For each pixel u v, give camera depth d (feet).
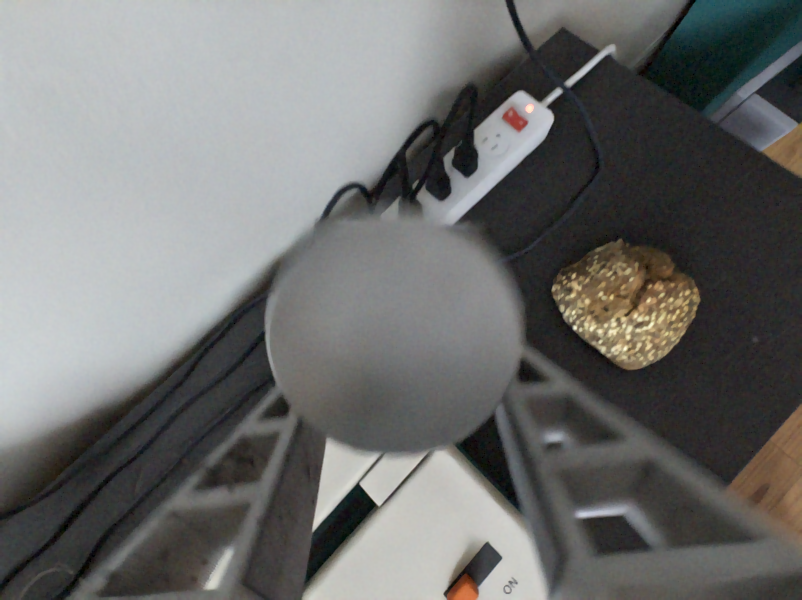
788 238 0.975
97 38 0.491
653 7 2.155
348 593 0.718
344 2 0.710
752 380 0.899
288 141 0.871
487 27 1.110
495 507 0.726
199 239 0.898
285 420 0.242
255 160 0.841
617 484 0.186
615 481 0.184
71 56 0.485
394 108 1.074
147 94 0.583
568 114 1.145
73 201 0.622
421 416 0.164
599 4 1.574
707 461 0.867
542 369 0.241
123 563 0.172
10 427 0.907
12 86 0.466
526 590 0.686
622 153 1.091
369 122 1.038
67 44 0.474
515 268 1.039
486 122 1.048
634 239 1.021
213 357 1.074
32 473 1.118
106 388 1.071
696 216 1.018
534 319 0.997
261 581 0.165
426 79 1.082
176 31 0.549
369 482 0.766
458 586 0.678
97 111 0.551
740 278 0.963
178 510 0.193
